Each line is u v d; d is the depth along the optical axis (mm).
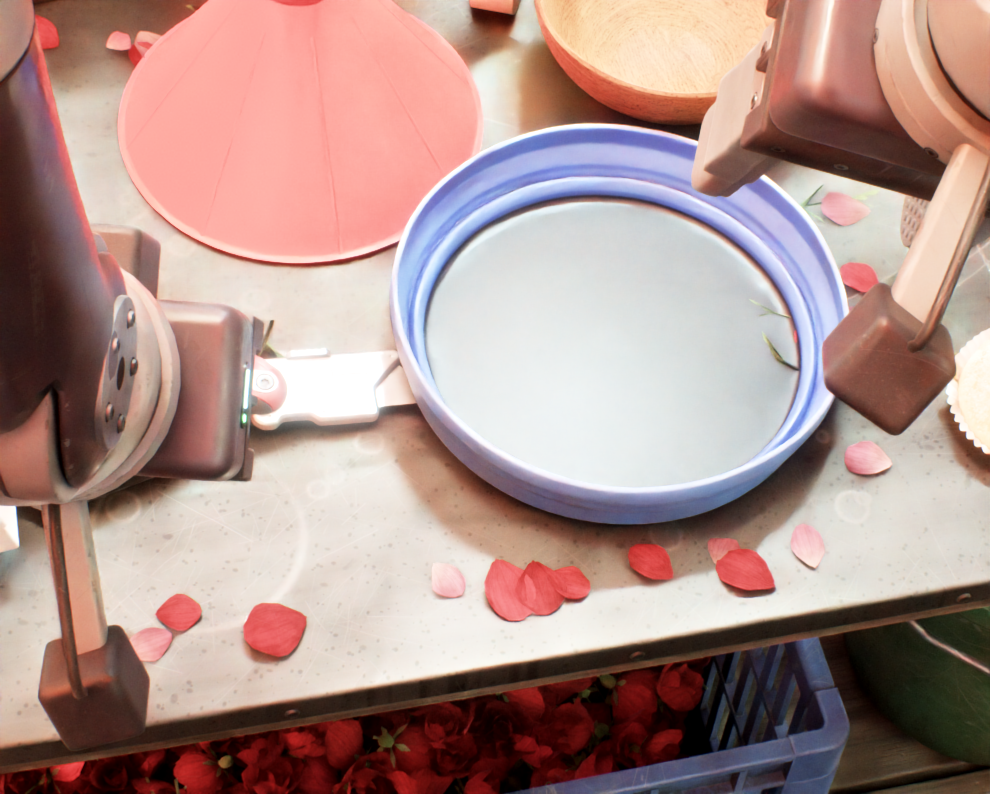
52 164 487
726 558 913
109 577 895
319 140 964
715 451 937
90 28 1053
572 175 1003
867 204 1015
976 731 1479
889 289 573
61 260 509
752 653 1360
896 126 595
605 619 897
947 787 1525
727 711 1549
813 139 613
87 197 998
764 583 906
